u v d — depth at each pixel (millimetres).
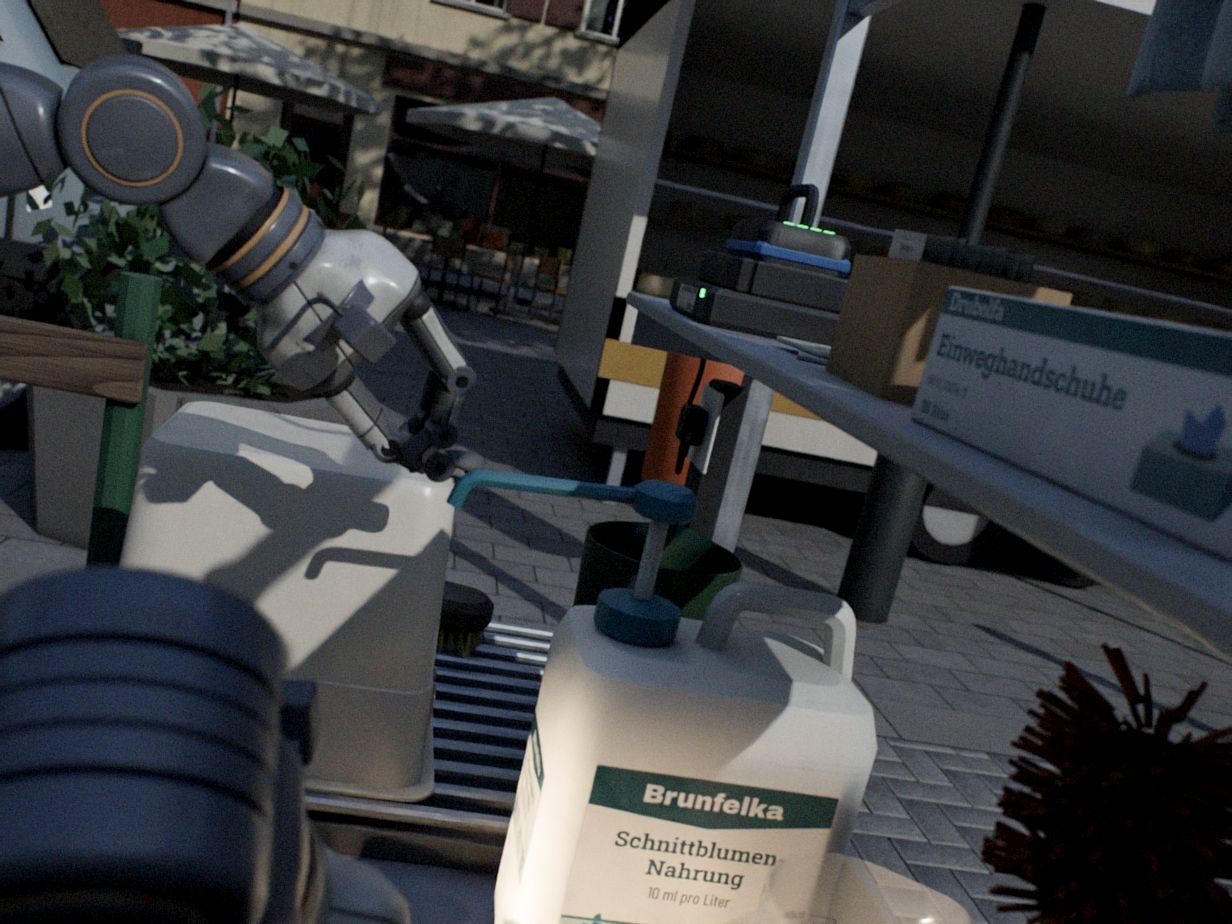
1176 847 363
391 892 337
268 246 551
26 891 190
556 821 618
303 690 368
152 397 3176
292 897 263
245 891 207
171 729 207
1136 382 348
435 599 787
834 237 864
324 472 752
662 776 612
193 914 206
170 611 220
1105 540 297
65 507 3380
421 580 775
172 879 195
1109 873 368
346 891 317
